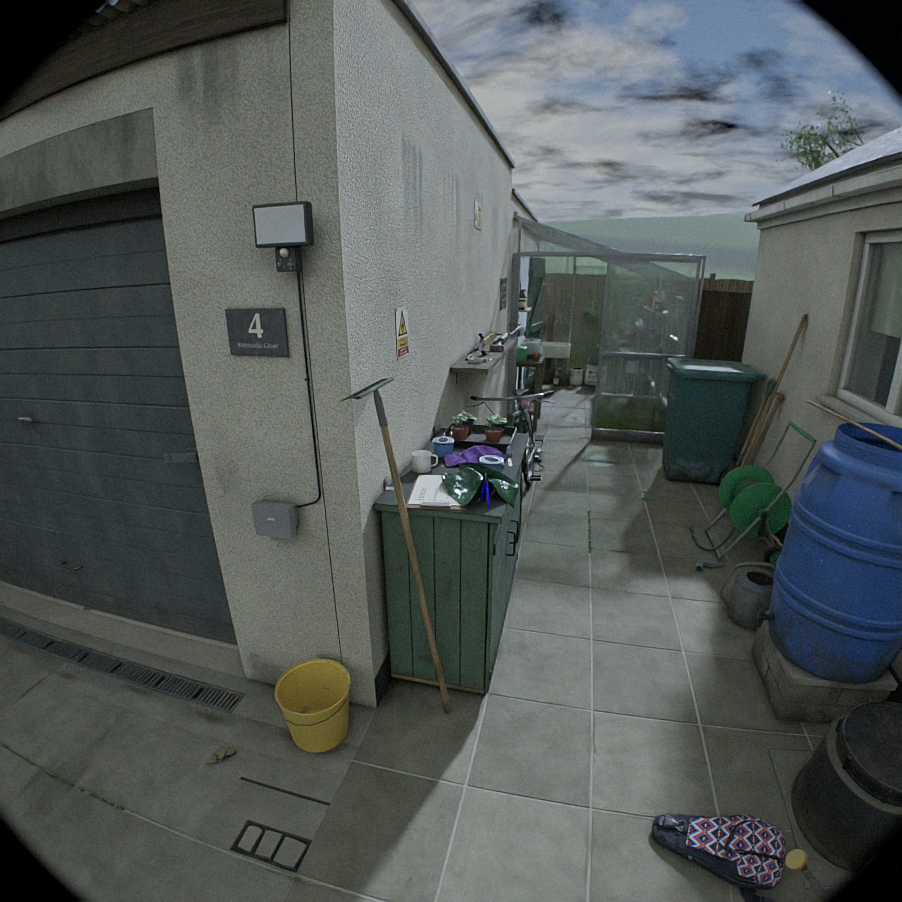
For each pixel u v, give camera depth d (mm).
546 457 4964
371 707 2084
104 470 2221
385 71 1594
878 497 1551
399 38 1672
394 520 1879
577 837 1547
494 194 3784
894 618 1615
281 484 1790
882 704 1534
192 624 2440
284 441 1723
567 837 1548
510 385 5541
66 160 1541
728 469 4156
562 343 8182
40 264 1917
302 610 1983
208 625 2411
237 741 1894
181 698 2086
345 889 1388
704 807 1617
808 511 1792
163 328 1877
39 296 1974
